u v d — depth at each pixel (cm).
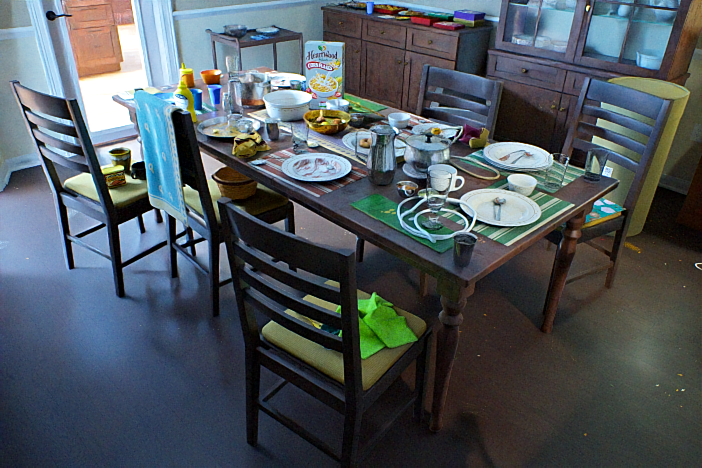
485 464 192.0
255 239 142.3
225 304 265.6
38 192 363.1
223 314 259.1
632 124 251.9
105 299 267.1
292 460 191.7
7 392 215.8
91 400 213.0
